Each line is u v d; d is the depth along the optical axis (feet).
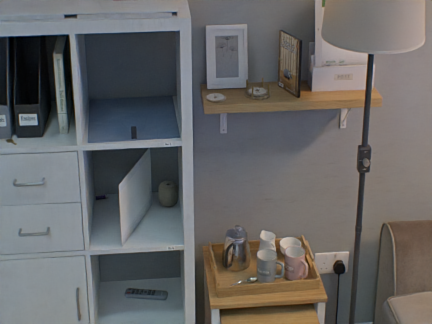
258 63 9.889
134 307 10.244
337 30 8.340
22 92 9.136
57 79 8.665
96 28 8.181
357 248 9.637
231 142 10.246
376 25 8.108
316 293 9.700
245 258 10.020
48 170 8.710
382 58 10.021
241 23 9.681
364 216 10.835
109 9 8.241
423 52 10.043
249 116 10.138
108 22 8.170
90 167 9.711
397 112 10.313
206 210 10.572
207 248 10.578
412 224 10.451
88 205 9.201
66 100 8.838
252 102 9.396
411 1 8.121
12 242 8.990
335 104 9.475
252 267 10.138
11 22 8.109
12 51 9.136
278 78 9.806
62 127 8.872
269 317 9.627
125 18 8.219
